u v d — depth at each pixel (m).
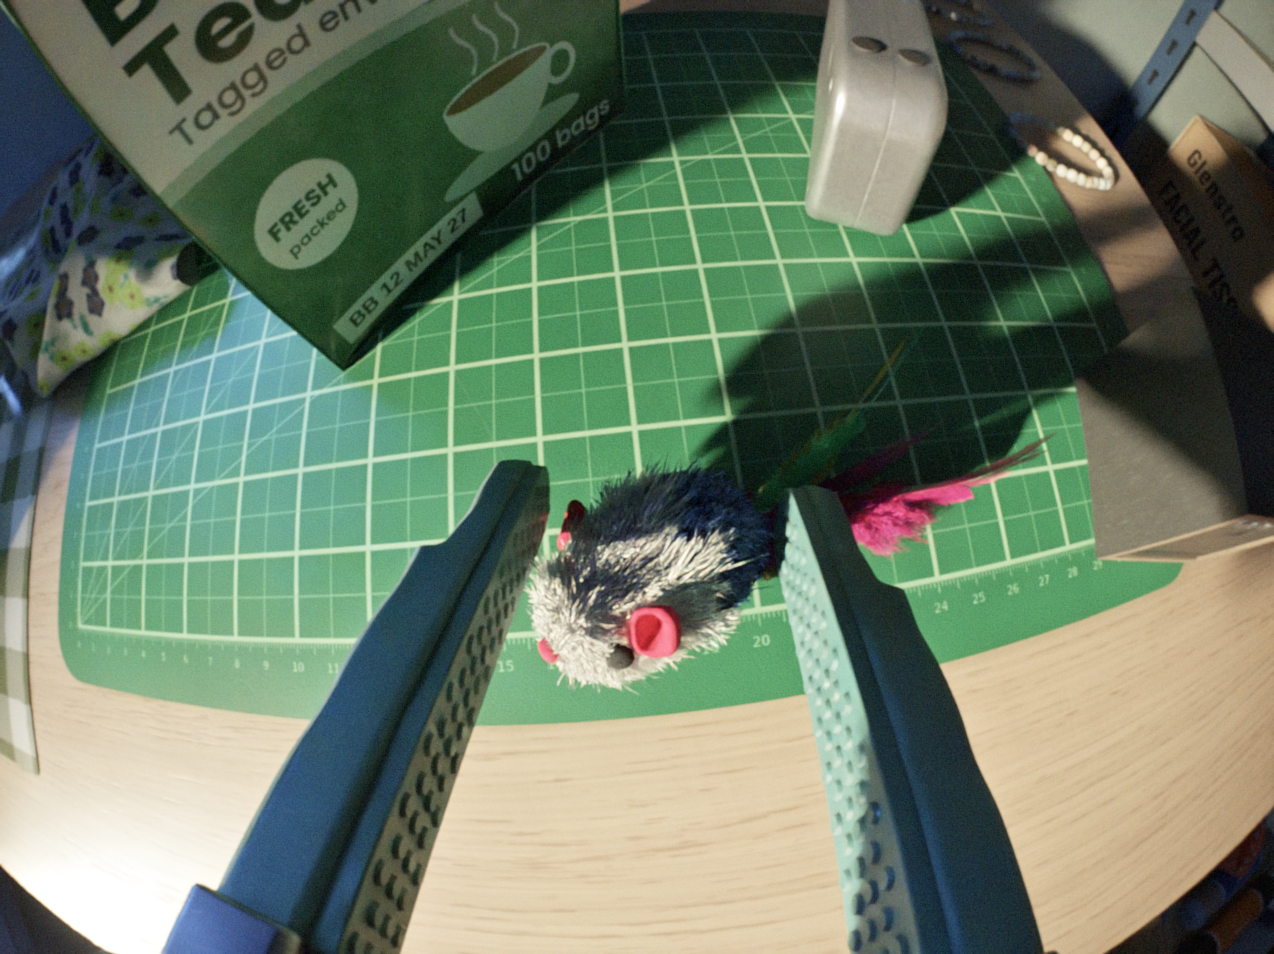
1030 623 0.123
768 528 0.125
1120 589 0.123
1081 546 0.128
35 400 0.168
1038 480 0.134
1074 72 0.337
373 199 0.121
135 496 0.146
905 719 0.055
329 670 0.128
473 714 0.069
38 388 0.150
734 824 0.116
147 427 0.154
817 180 0.137
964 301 0.152
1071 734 0.114
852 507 0.127
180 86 0.058
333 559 0.137
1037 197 0.167
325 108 0.090
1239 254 0.275
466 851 0.116
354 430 0.148
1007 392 0.143
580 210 0.167
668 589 0.102
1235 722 0.103
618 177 0.171
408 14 0.087
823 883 0.109
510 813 0.119
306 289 0.121
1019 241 0.160
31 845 0.100
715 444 0.142
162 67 0.052
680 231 0.162
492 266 0.162
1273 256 0.228
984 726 0.118
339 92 0.090
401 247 0.141
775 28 0.201
